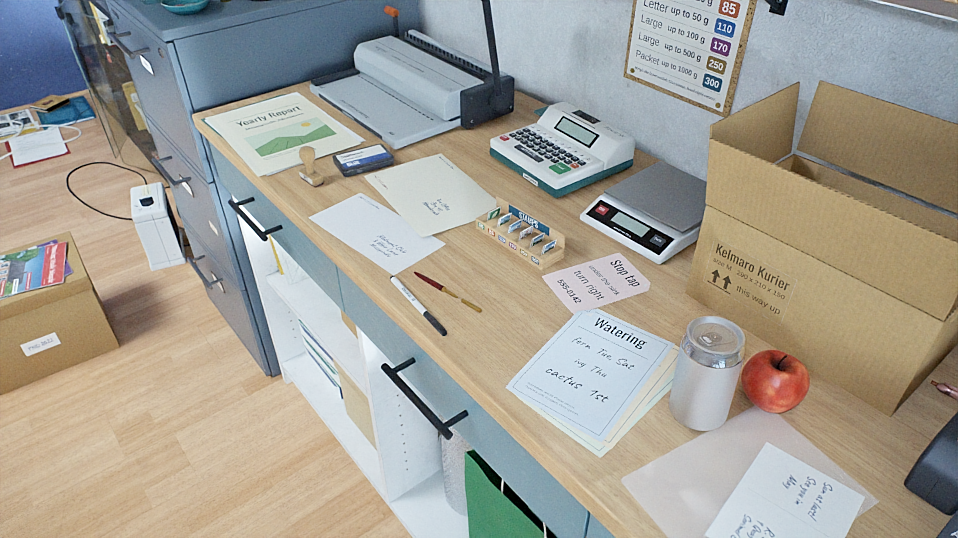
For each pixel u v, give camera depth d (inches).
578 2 50.53
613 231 41.47
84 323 78.25
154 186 94.09
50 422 73.59
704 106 44.97
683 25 43.75
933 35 33.15
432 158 49.69
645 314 36.29
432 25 66.83
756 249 32.63
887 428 30.19
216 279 77.90
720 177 31.75
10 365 75.64
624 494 27.73
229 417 73.84
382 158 48.75
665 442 29.74
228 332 84.40
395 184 46.80
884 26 34.72
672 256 40.27
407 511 60.80
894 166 34.11
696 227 40.57
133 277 93.27
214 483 67.31
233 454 70.01
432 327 35.69
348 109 54.70
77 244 99.54
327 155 50.50
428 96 52.80
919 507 27.11
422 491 62.39
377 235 42.25
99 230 102.32
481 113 53.20
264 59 59.04
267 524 63.74
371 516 64.26
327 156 50.38
